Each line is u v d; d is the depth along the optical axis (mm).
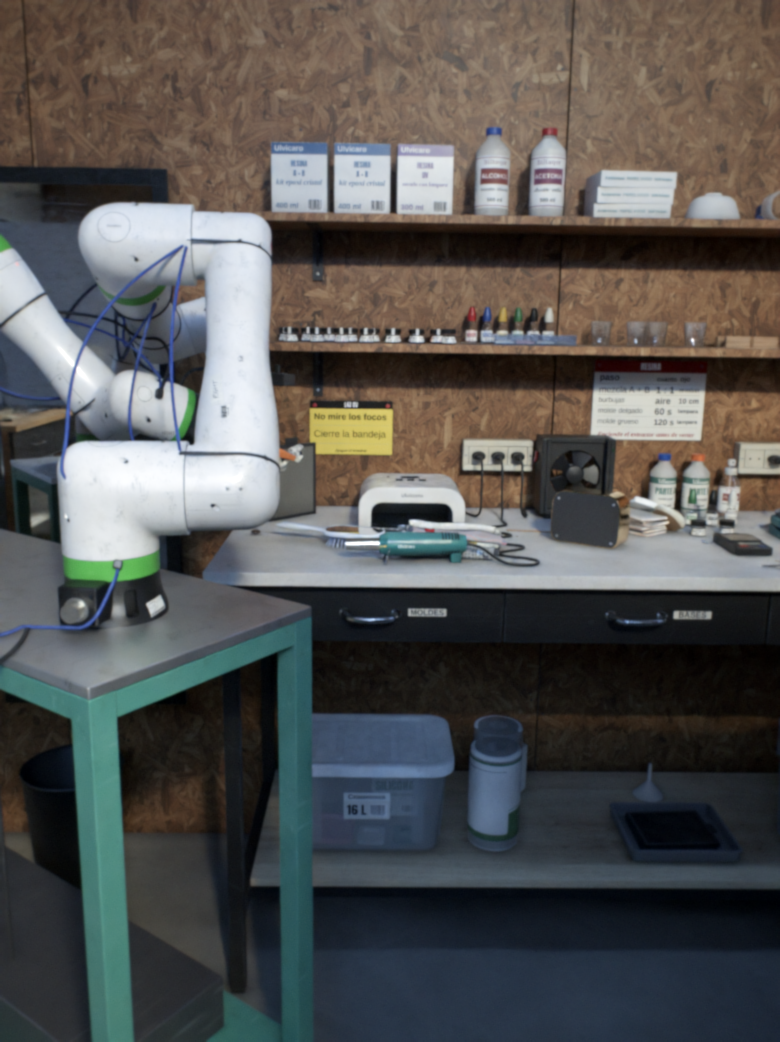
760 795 2251
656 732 2363
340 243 2097
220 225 1389
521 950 1973
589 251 2107
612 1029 1754
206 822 2402
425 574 1623
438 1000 1823
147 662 1135
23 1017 1438
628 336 2149
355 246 2099
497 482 2219
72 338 1614
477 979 1883
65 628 1212
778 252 2112
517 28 2006
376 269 2110
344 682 2324
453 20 2001
